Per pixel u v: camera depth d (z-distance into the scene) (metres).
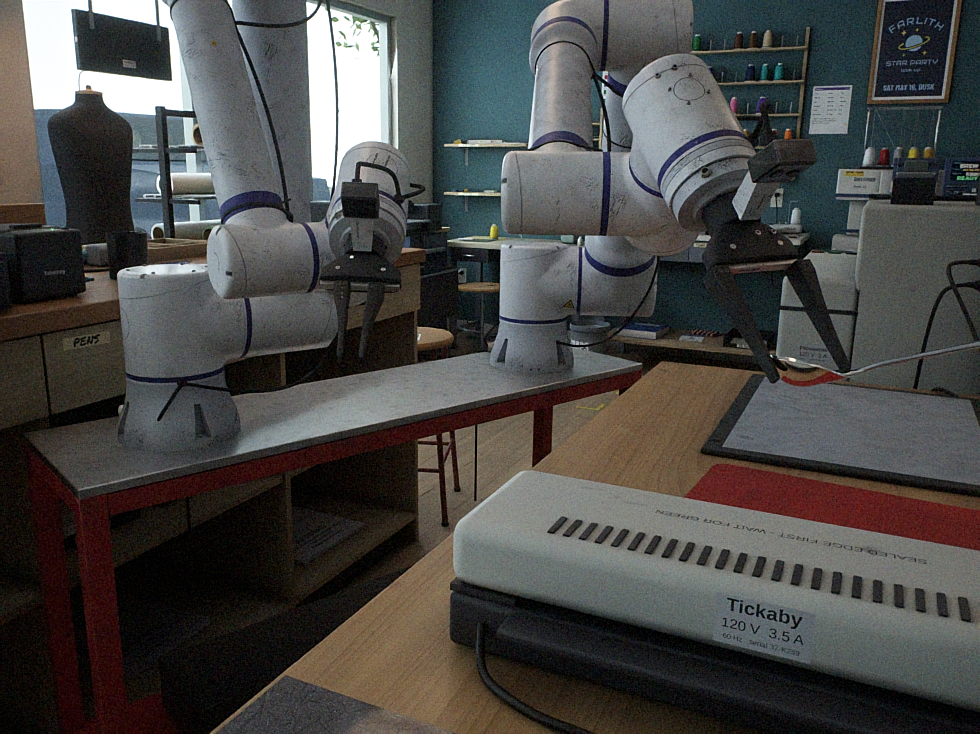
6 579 1.575
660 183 0.846
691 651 0.559
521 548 0.597
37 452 1.336
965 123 4.692
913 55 4.730
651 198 0.927
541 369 1.864
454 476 3.238
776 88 5.086
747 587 0.531
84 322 1.492
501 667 0.620
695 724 0.558
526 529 0.606
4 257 1.386
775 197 5.139
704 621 0.544
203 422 1.365
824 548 0.580
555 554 0.585
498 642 0.621
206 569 2.323
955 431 1.175
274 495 2.151
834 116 4.975
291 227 1.125
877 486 0.987
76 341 1.494
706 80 0.847
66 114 3.160
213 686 1.499
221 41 1.173
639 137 0.873
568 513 0.634
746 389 1.390
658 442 1.138
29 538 1.550
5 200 3.239
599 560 0.572
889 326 1.546
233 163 1.122
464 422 1.633
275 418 1.508
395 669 0.616
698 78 0.844
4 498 1.559
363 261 1.005
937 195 4.446
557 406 4.441
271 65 1.332
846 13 4.841
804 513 0.903
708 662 0.550
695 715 0.568
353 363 2.769
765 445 1.105
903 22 4.719
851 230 4.760
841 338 1.587
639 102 0.864
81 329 1.501
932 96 4.729
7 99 3.201
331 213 1.057
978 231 1.453
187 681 1.513
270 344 1.421
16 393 1.399
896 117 4.836
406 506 2.792
